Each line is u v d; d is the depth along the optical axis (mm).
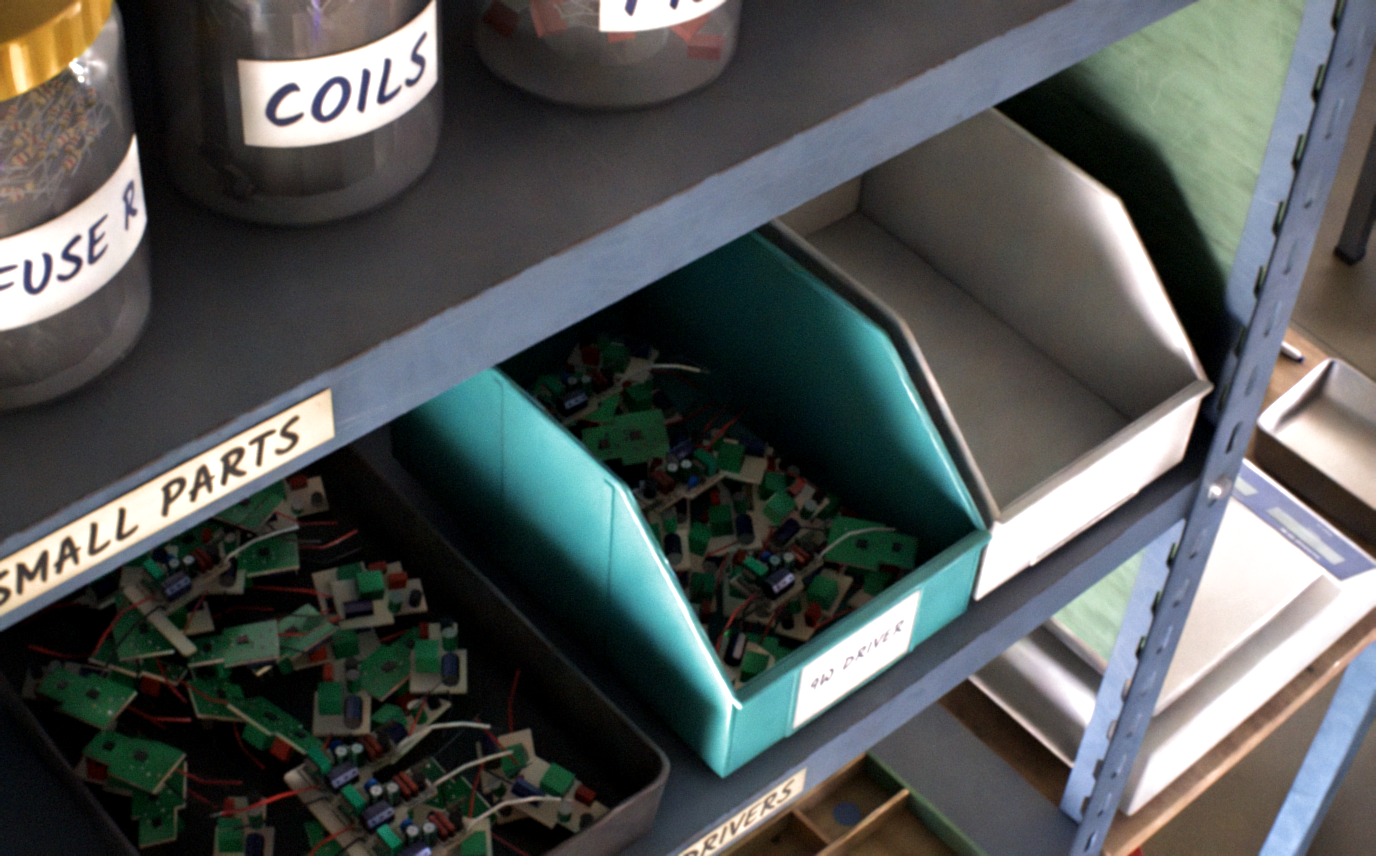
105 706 873
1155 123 1018
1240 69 958
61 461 523
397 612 935
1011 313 1099
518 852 847
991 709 1440
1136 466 1009
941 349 1089
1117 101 1032
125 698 877
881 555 952
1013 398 1067
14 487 516
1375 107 3356
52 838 860
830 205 1144
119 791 863
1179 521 1064
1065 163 1016
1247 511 1439
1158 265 1062
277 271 577
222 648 902
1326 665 1480
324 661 925
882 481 971
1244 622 1368
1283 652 1390
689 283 1024
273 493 973
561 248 590
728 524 963
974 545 922
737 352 1018
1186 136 1005
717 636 904
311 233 589
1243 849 2318
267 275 576
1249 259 1000
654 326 1068
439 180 608
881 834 1310
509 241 591
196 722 903
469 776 893
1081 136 1064
